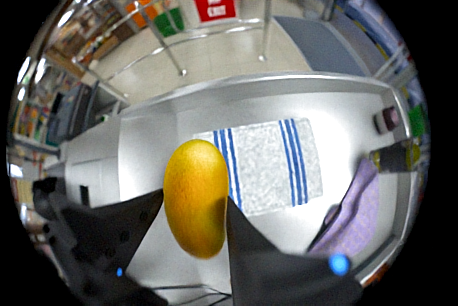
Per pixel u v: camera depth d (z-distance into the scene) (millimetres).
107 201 224
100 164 253
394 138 150
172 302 149
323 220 184
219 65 1280
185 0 2192
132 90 1463
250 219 217
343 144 208
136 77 1515
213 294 171
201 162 97
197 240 62
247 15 1487
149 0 1286
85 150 279
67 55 1427
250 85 222
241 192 228
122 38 1959
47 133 935
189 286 182
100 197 232
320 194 197
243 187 229
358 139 199
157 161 256
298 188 210
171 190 88
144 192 234
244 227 50
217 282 188
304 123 232
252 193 224
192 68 1335
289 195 210
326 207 190
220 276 192
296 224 197
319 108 236
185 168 93
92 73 840
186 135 274
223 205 90
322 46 1132
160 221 225
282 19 1358
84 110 568
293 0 1570
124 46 1991
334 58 1065
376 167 143
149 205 76
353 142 202
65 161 300
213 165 99
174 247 213
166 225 225
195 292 177
